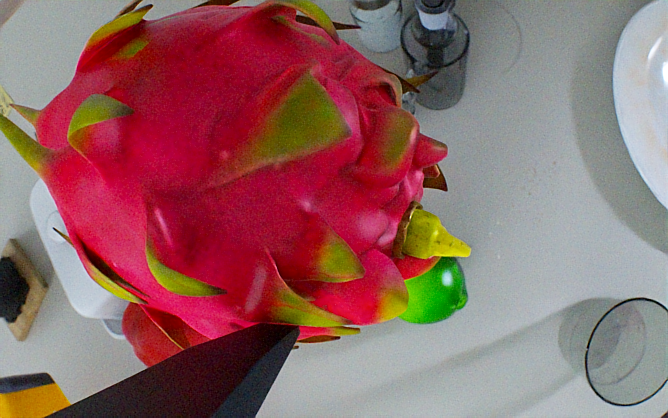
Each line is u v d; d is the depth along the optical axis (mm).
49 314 416
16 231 441
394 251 99
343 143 80
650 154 303
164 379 72
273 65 83
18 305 401
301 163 79
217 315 90
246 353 76
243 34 88
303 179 81
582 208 327
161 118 79
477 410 323
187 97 79
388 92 99
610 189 324
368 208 89
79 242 92
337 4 393
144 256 83
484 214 343
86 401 68
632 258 313
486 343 329
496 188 344
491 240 339
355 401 343
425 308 294
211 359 76
